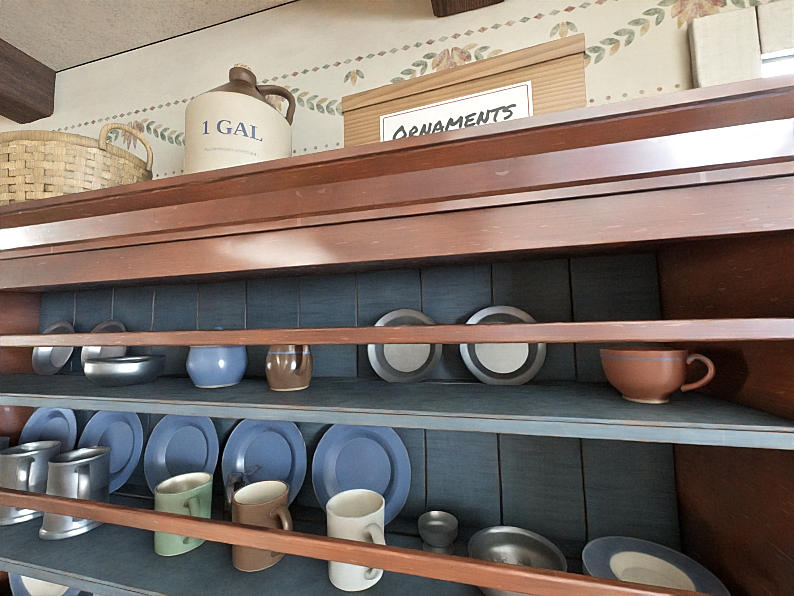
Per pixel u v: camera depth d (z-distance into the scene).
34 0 0.782
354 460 0.643
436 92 0.426
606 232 0.343
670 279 0.517
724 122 0.303
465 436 0.607
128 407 0.492
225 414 0.449
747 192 0.315
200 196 0.447
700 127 0.308
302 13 0.788
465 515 0.597
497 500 0.585
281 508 0.502
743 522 0.387
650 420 0.327
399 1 0.726
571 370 0.571
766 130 0.299
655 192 0.334
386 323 0.641
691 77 0.573
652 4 0.598
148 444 0.754
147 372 0.624
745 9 0.543
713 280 0.420
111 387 0.598
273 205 0.429
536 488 0.571
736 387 0.389
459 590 0.450
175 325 0.794
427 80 0.429
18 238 0.551
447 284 0.636
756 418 0.327
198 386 0.571
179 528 0.456
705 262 0.434
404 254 0.396
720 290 0.409
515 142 0.340
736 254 0.381
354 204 0.403
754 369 0.362
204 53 0.856
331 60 0.758
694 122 0.306
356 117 0.461
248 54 0.819
